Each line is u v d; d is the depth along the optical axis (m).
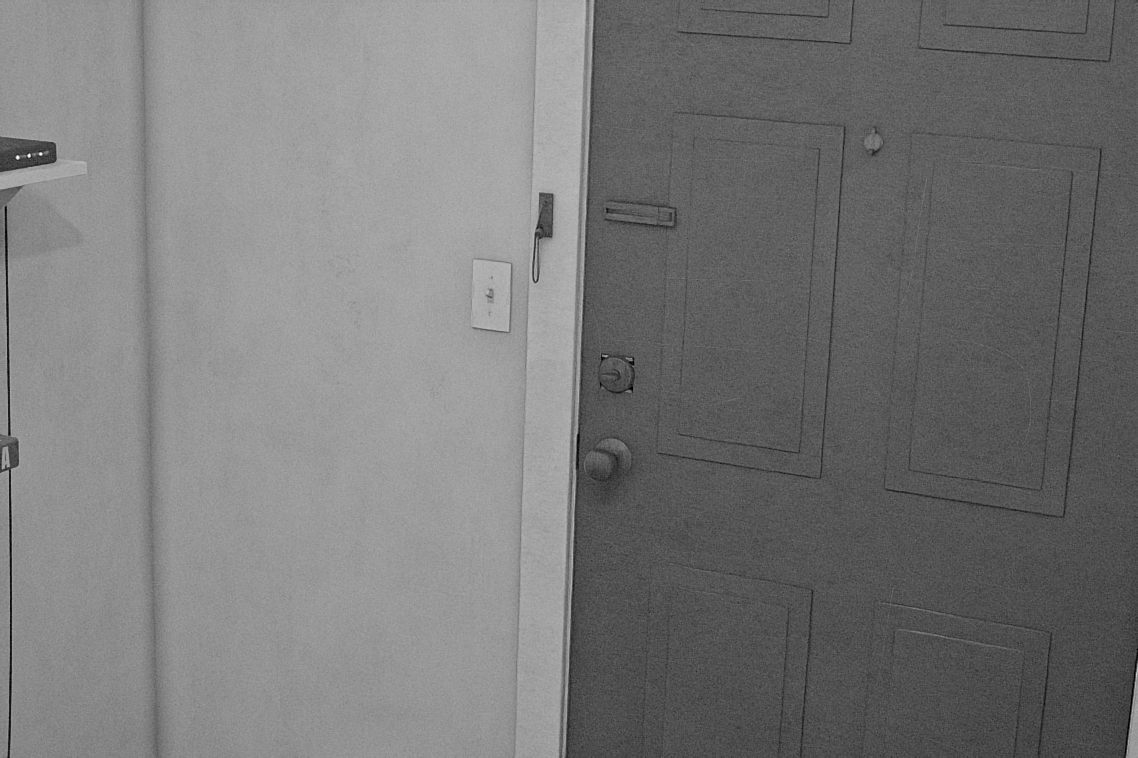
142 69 3.309
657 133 2.942
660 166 2.951
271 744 3.509
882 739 2.994
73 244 3.204
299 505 3.369
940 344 2.819
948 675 2.923
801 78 2.828
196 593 3.508
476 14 3.025
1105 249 2.695
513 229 3.078
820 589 2.988
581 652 3.193
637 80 2.937
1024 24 2.671
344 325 3.251
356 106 3.152
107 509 3.388
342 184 3.194
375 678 3.379
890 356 2.861
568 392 3.078
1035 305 2.748
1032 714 2.882
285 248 3.268
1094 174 2.676
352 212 3.197
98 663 3.423
